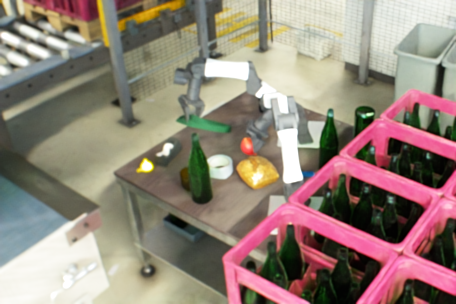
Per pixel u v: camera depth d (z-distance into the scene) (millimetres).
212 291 2588
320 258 1708
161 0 4525
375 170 1834
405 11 4016
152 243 2527
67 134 3572
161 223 2645
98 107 3887
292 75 4523
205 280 2371
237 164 2392
